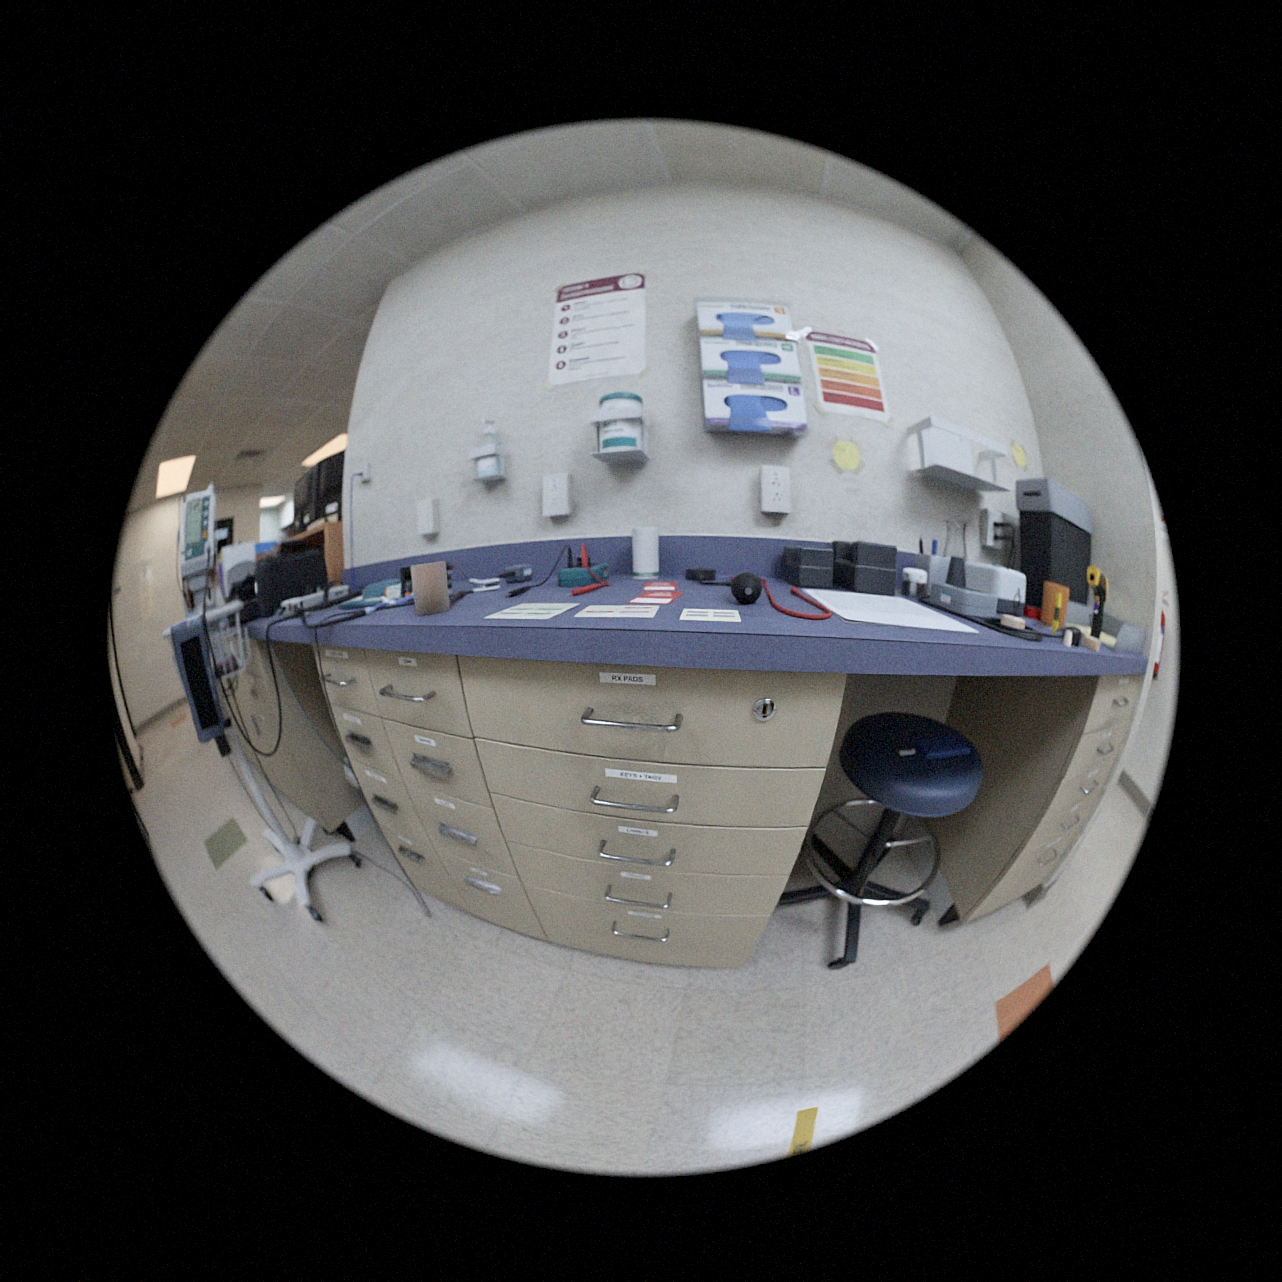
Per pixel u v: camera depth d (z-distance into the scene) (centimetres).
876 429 68.0
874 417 66.8
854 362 62.4
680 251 57.7
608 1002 54.4
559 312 71.4
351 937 52.2
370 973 43.2
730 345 63.1
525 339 75.8
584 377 78.0
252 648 62.2
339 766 93.1
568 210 51.2
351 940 51.1
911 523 73.4
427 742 49.3
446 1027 36.6
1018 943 26.9
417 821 58.1
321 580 87.1
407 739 50.4
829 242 43.6
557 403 81.6
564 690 41.3
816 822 82.7
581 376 78.0
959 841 62.6
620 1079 31.0
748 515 82.6
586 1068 33.7
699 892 48.2
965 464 62.6
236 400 66.6
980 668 28.8
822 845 92.9
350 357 119.0
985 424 55.5
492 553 95.1
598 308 69.7
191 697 29.3
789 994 51.4
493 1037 38.1
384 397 87.5
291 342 62.6
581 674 40.2
